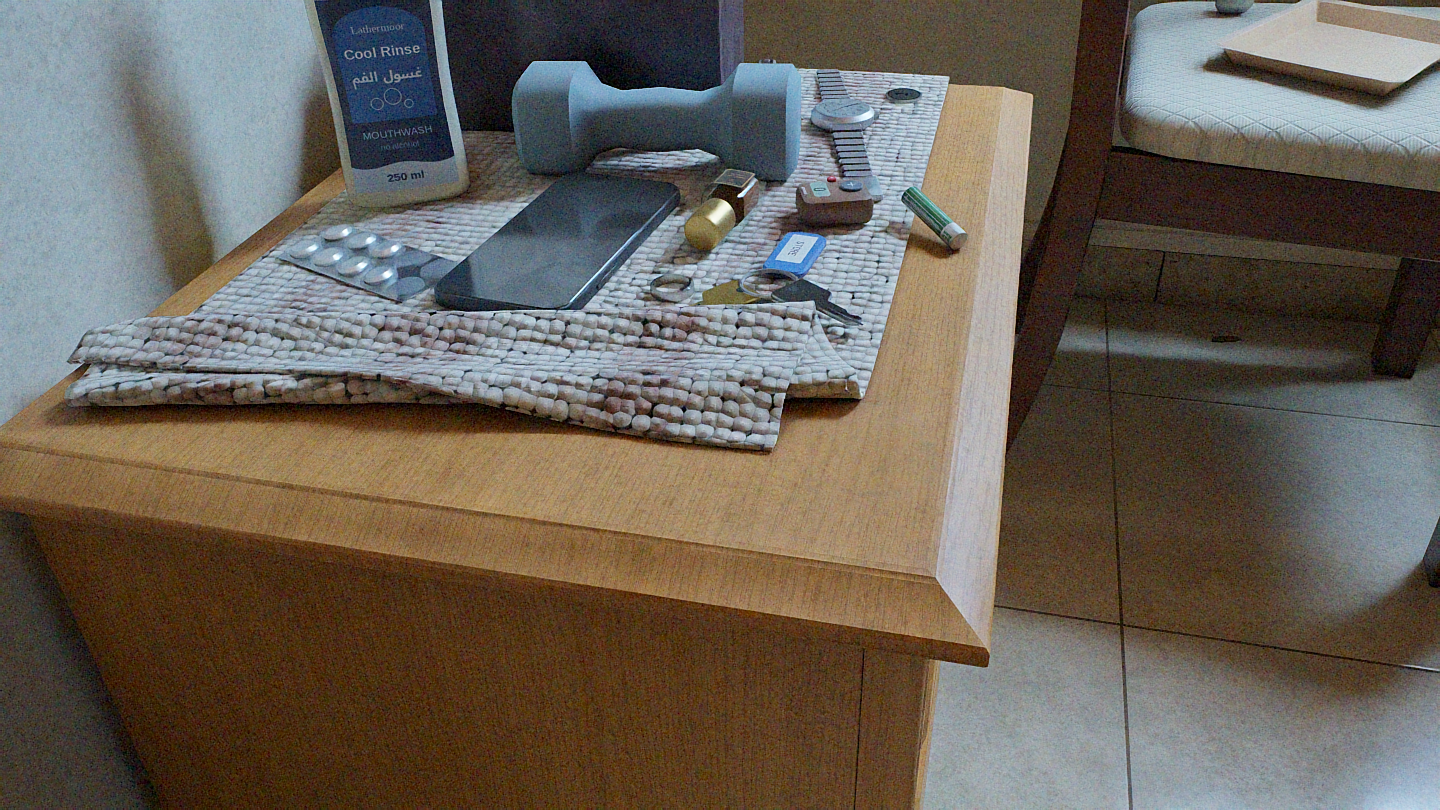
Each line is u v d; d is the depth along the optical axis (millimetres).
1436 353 1546
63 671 556
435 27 593
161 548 478
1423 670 1089
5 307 499
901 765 440
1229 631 1137
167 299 561
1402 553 1224
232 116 631
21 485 454
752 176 602
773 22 1606
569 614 439
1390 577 1194
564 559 406
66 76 517
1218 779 994
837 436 451
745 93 621
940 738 1039
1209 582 1195
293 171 690
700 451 446
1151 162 1074
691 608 392
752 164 637
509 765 502
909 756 436
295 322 506
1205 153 1042
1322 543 1240
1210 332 1607
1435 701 1058
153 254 584
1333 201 1033
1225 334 1602
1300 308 1628
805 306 500
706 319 497
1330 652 1111
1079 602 1177
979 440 456
